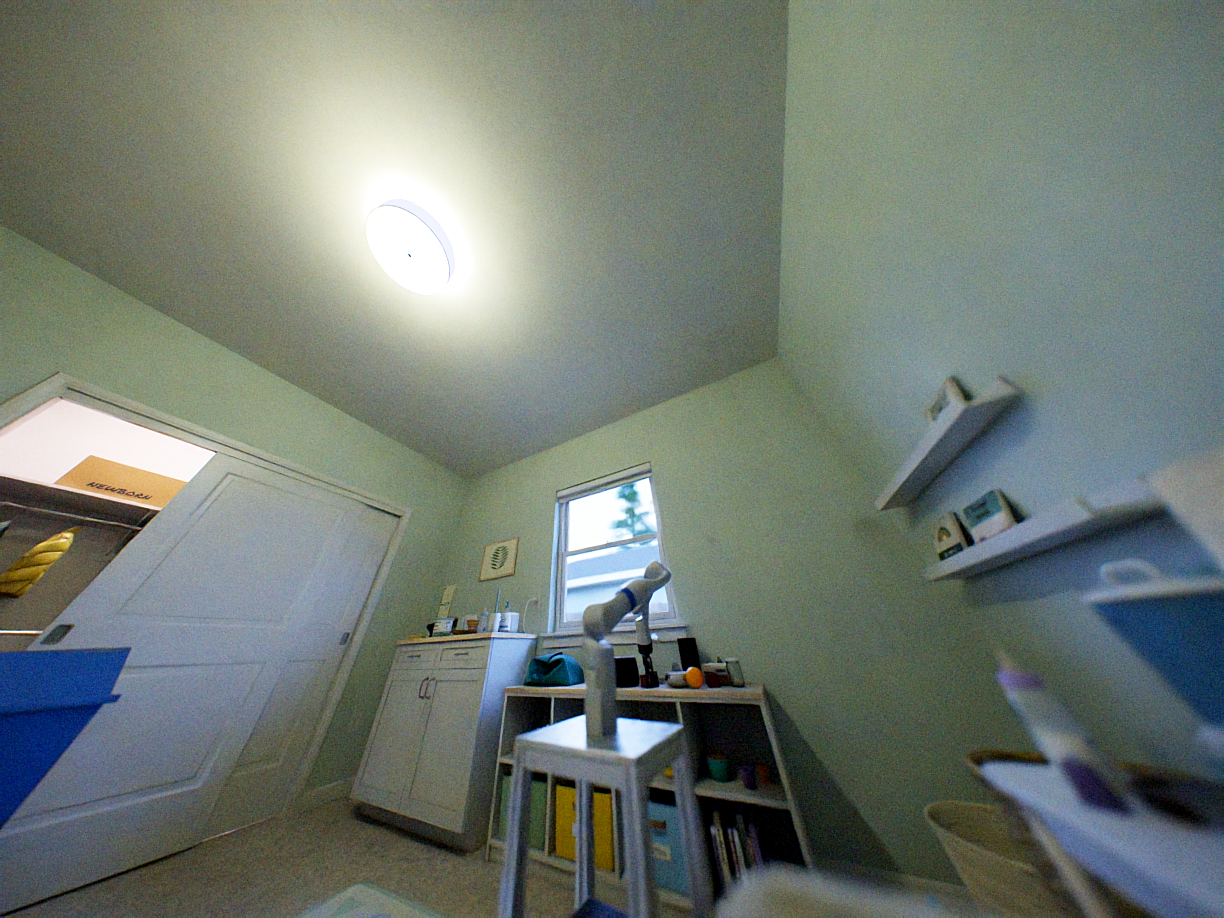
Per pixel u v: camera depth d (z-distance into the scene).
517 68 1.078
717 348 2.121
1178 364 0.458
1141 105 0.418
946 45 0.612
